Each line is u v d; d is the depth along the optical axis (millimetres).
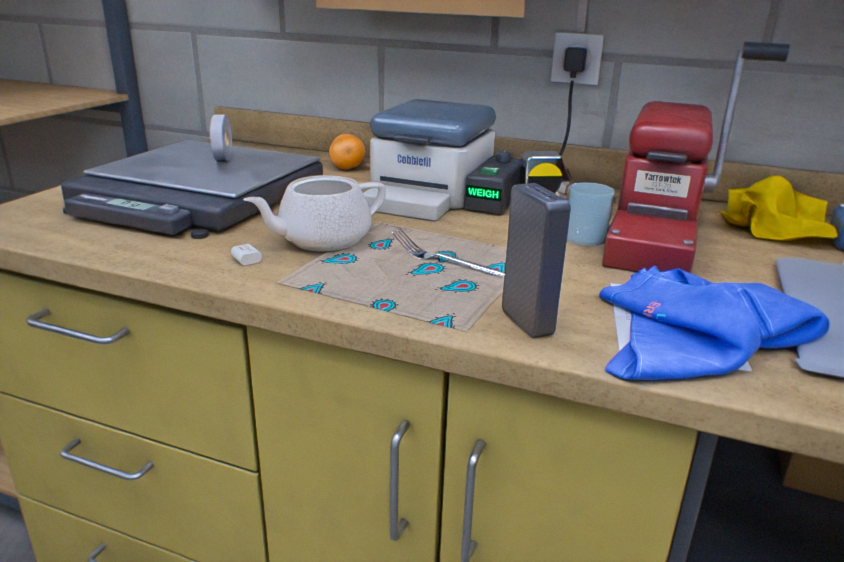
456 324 720
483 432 728
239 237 941
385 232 972
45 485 1107
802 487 1092
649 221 914
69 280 861
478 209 1062
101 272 833
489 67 1230
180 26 1441
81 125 1655
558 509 731
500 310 756
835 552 978
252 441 874
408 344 701
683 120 924
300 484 871
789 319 671
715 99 1114
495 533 778
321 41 1334
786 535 1006
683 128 895
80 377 957
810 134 1082
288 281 809
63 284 904
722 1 1056
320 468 846
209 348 836
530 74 1208
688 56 1103
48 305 921
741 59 946
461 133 1023
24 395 1027
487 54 1223
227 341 819
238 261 863
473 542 792
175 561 1051
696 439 659
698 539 994
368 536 862
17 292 935
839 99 1049
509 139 1248
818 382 636
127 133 1560
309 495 873
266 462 879
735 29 1064
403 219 1029
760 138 1111
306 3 1314
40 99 1433
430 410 743
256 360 813
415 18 1246
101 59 1552
